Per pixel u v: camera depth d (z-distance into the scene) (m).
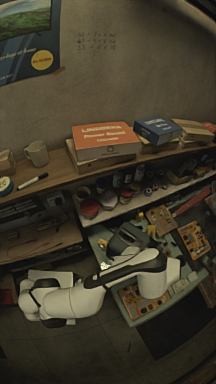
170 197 1.194
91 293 0.321
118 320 1.162
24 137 0.491
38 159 0.495
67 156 0.580
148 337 1.009
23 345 0.764
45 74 0.341
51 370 0.598
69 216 1.019
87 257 1.622
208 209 1.186
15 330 0.877
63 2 0.131
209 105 0.745
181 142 0.666
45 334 0.947
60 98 0.439
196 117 0.804
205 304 1.204
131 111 0.613
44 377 0.484
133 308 0.686
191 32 0.294
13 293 0.994
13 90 0.328
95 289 0.325
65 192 0.871
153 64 0.436
